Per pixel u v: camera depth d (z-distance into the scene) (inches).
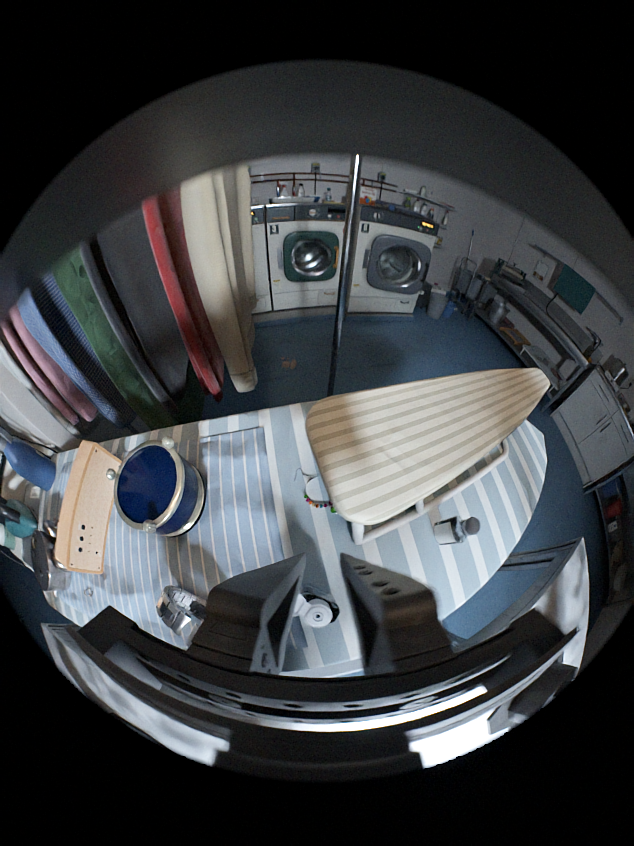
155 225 5.79
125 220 5.95
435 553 8.61
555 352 63.32
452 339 81.85
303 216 45.21
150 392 18.34
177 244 9.90
